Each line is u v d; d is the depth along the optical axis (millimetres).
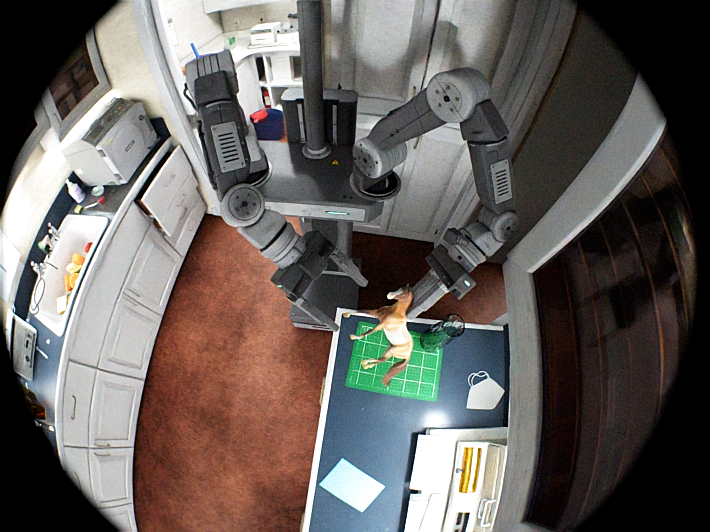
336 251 482
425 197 1616
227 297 1811
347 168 755
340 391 786
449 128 1153
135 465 1165
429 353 844
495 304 1841
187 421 1393
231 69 340
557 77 696
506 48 724
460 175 1403
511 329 427
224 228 2082
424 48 826
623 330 219
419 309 538
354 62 933
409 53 863
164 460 1235
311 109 636
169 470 1206
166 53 912
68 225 1047
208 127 332
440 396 780
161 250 1547
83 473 597
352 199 700
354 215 730
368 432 728
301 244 426
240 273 1901
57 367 694
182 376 1530
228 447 1345
